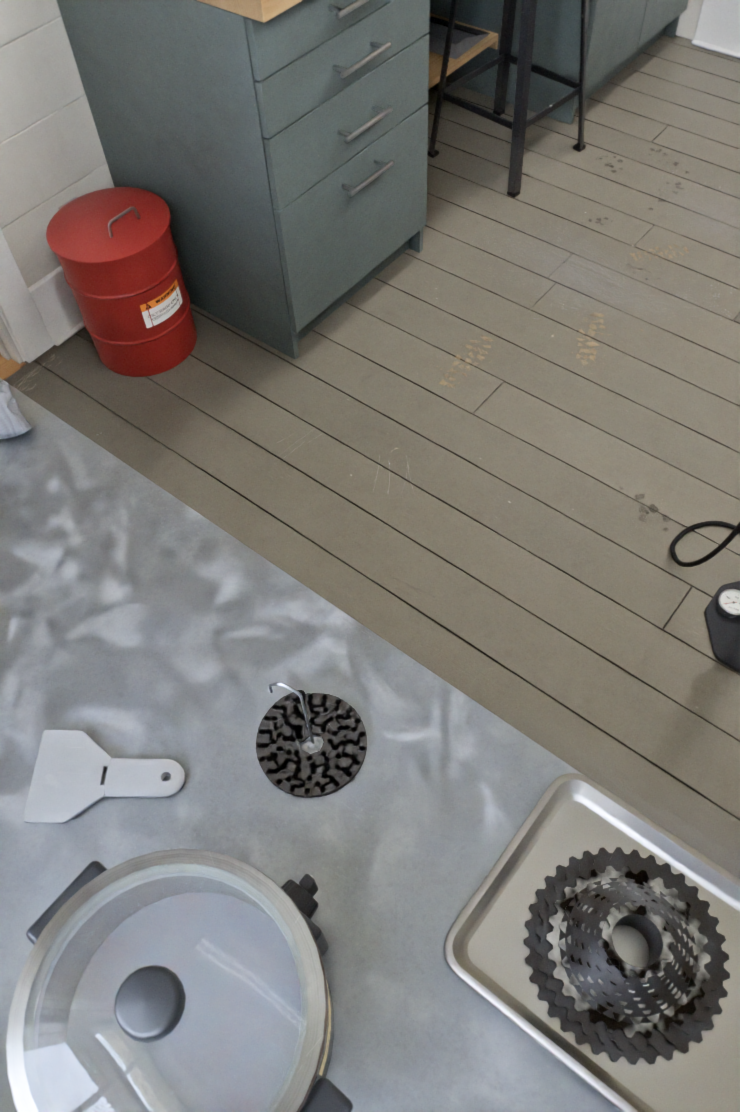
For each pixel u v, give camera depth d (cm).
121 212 204.7
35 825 69.5
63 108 205.8
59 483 89.9
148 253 202.6
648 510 197.3
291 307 215.1
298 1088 46.4
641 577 187.3
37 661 78.0
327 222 207.9
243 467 210.4
